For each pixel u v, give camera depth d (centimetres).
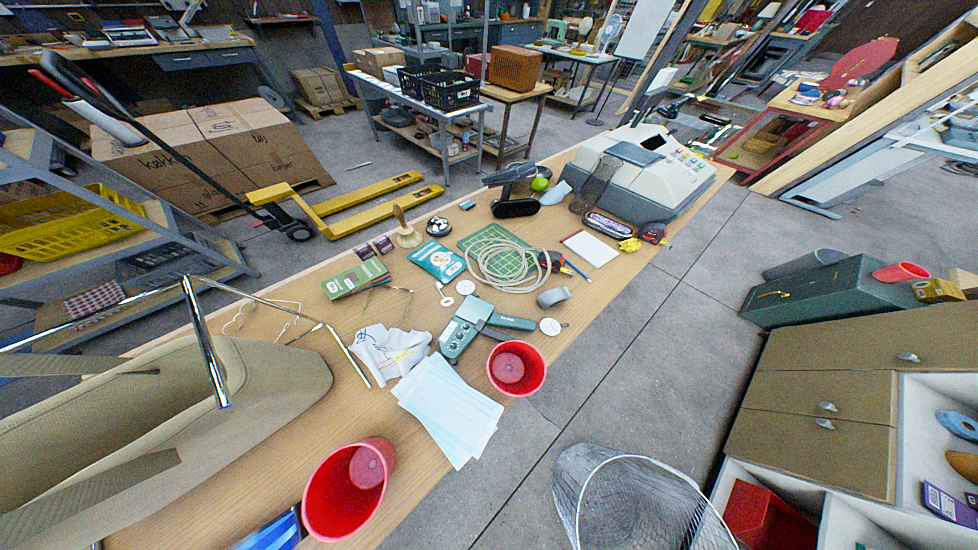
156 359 25.7
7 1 180.6
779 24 398.8
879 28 620.5
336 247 176.6
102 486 18.1
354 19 308.4
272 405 30.4
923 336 83.8
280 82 307.6
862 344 95.8
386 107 280.8
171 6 220.4
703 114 128.3
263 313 51.2
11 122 209.2
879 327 96.5
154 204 122.4
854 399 83.1
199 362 30.4
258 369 26.9
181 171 153.5
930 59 175.4
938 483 62.9
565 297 49.6
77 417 24.7
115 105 92.6
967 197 248.0
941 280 100.4
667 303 155.3
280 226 161.4
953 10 552.1
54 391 113.6
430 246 62.3
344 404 41.2
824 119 187.7
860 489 65.8
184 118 167.6
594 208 78.0
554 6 475.8
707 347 137.5
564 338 49.9
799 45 387.0
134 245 105.0
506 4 414.1
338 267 59.6
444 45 400.7
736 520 83.6
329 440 38.0
